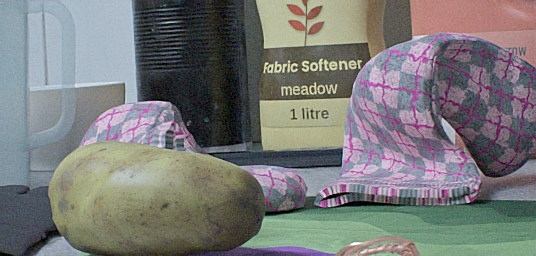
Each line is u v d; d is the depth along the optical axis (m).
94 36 1.176
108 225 0.445
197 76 0.966
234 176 0.438
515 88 0.654
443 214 0.554
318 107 0.897
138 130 0.583
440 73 0.628
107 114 0.611
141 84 0.990
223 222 0.433
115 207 0.440
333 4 0.887
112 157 0.454
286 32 0.909
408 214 0.562
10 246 0.488
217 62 0.972
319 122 0.897
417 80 0.617
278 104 0.915
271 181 0.590
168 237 0.440
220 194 0.431
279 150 0.823
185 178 0.433
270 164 0.821
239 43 0.990
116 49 1.160
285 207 0.590
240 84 0.990
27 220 0.555
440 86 0.627
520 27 0.778
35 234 0.532
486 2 0.792
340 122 0.891
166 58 0.968
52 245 0.532
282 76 0.911
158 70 0.973
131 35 1.148
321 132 0.898
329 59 0.892
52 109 0.878
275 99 0.917
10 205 0.587
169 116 0.604
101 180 0.447
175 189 0.431
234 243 0.442
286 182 0.597
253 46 1.068
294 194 0.595
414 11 0.841
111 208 0.441
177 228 0.436
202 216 0.432
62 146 0.890
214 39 0.970
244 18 1.070
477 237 0.483
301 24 0.901
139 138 0.570
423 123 0.620
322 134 0.898
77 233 0.465
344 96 0.888
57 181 0.470
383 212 0.574
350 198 0.600
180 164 0.437
